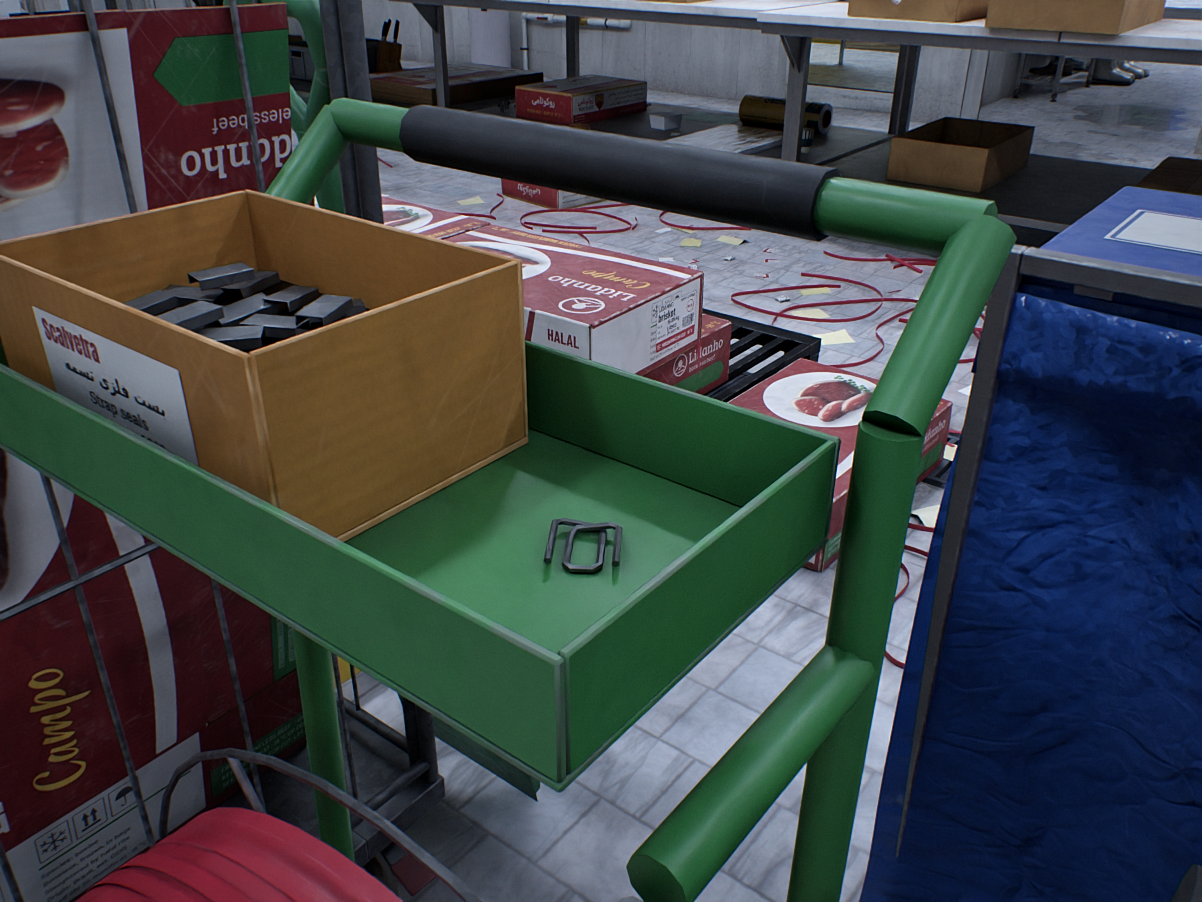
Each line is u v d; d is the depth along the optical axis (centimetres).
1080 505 94.5
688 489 44.2
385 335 38.8
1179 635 94.3
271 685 119.0
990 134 429.6
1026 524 95.9
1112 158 544.5
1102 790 104.5
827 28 343.4
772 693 169.3
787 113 404.4
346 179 92.1
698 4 383.9
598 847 141.2
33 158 70.6
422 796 124.2
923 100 633.0
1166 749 98.8
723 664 175.8
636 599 29.6
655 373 214.6
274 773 126.5
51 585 87.9
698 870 33.0
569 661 27.5
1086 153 555.9
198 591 102.3
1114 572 97.0
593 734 29.9
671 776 152.9
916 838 114.8
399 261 48.6
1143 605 96.0
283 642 117.1
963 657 103.1
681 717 164.1
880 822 115.2
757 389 237.1
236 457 37.1
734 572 34.5
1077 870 109.1
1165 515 91.7
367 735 132.9
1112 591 97.5
